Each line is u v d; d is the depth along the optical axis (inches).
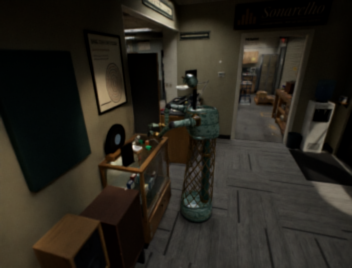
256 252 74.58
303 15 127.60
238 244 77.92
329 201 98.90
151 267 70.36
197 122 67.58
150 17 98.83
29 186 43.17
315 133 140.89
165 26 127.02
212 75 158.51
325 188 108.39
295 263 70.28
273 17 132.40
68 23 50.40
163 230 85.18
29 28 40.91
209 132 73.79
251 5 133.59
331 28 126.22
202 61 156.63
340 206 95.51
